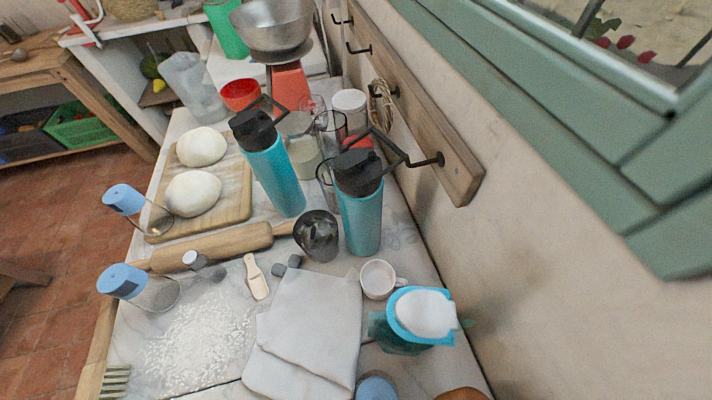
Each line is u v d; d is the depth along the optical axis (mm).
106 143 1785
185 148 618
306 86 696
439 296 220
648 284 145
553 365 237
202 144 626
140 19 1322
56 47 1357
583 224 176
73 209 1700
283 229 510
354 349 397
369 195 333
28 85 1356
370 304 450
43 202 1758
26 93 1823
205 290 486
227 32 901
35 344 1207
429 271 478
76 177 1886
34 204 1753
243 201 583
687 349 133
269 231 505
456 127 308
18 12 1487
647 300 147
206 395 388
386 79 465
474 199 306
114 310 413
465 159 276
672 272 131
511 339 297
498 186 257
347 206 353
